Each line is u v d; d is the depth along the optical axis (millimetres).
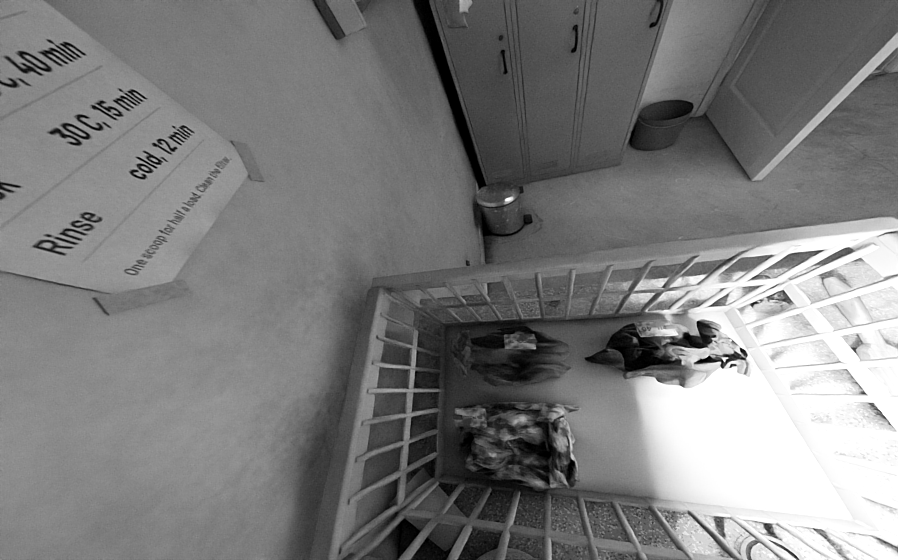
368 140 540
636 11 1079
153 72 217
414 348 438
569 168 1856
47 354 148
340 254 397
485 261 1725
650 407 402
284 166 327
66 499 146
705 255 292
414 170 769
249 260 265
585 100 1416
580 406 428
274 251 293
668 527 285
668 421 387
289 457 269
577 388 443
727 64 1561
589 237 1593
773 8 1288
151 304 192
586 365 457
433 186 925
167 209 208
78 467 151
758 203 1402
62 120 166
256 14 326
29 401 140
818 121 1140
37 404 142
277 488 253
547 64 1260
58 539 142
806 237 259
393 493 419
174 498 186
